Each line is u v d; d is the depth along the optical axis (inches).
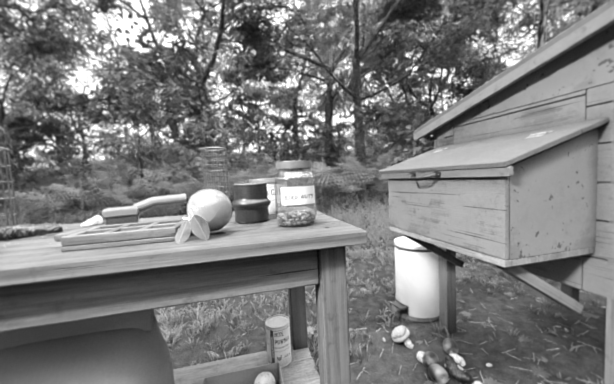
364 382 42.16
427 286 58.08
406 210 42.47
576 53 30.38
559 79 32.13
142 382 21.56
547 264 34.72
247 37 374.13
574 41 28.34
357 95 405.87
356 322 59.50
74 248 16.50
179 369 31.47
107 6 397.63
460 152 37.38
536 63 32.04
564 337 50.68
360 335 54.60
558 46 29.76
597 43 28.58
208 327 60.49
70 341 21.40
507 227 26.62
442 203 34.69
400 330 51.19
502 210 26.71
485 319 58.06
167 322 61.92
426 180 37.41
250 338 55.50
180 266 16.86
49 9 1149.19
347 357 19.61
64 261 14.21
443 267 53.24
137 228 19.15
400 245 60.70
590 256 30.55
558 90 32.30
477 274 83.33
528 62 32.90
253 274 18.00
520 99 36.69
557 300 30.31
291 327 34.36
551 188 27.76
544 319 56.95
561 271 33.23
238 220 23.90
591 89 29.30
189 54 224.01
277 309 67.26
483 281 77.88
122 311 16.20
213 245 16.13
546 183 27.56
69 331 21.77
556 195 27.98
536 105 34.78
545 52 31.04
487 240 28.58
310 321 60.91
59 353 20.64
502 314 59.70
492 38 426.98
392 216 46.59
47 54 700.93
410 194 41.19
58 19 340.54
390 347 50.33
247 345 52.77
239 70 457.88
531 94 35.29
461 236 31.99
